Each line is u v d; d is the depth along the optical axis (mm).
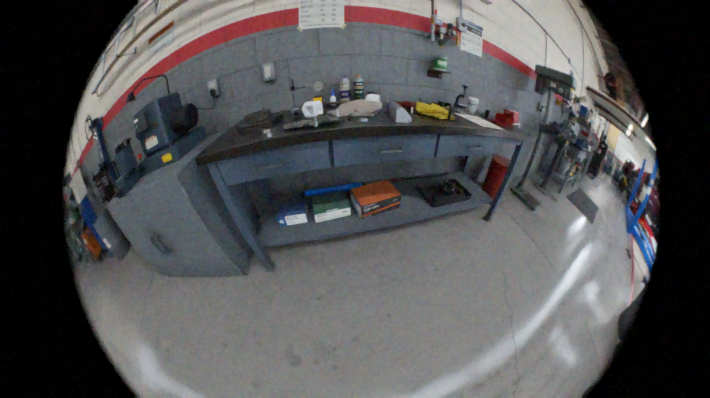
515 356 532
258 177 681
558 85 824
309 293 992
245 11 532
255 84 884
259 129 660
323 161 718
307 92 1020
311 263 1165
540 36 763
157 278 820
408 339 770
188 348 517
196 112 711
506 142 912
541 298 772
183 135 754
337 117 768
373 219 1190
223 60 700
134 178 479
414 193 1414
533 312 716
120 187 377
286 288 1006
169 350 424
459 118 887
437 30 836
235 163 613
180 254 757
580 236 1108
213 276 982
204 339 617
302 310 902
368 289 1024
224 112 919
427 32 874
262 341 718
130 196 423
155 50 341
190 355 485
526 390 303
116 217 407
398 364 663
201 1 305
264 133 619
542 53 922
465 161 1624
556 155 1533
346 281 1067
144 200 482
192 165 624
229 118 957
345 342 768
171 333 534
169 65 508
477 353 633
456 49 973
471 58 1027
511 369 476
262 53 771
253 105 965
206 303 816
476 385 478
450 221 1466
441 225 1432
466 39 912
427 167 1645
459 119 863
